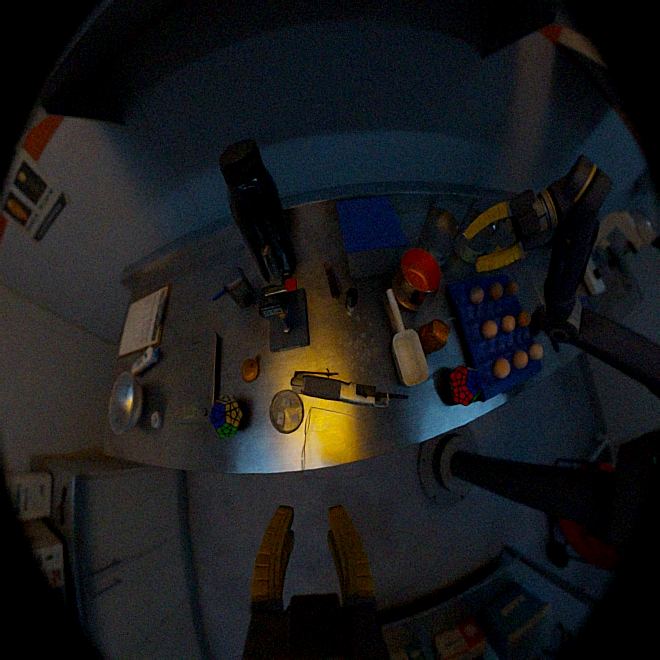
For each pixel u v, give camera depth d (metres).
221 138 0.366
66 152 0.169
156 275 0.593
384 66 0.290
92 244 0.404
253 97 0.313
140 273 0.552
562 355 0.392
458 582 0.757
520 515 0.830
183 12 0.131
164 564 0.634
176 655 0.383
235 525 1.009
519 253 0.246
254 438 0.403
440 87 0.316
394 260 0.544
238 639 0.674
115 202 0.354
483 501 0.936
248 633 0.055
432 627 0.561
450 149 0.462
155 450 0.388
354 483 1.096
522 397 1.140
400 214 0.614
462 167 0.512
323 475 1.126
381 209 0.447
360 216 0.440
